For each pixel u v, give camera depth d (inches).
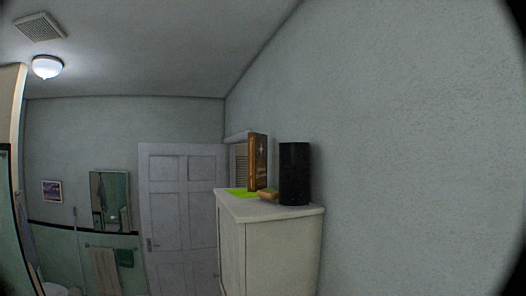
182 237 78.99
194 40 41.77
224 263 32.73
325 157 24.91
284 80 35.95
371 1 16.13
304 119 29.74
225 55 50.07
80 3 22.48
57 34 27.30
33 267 31.14
